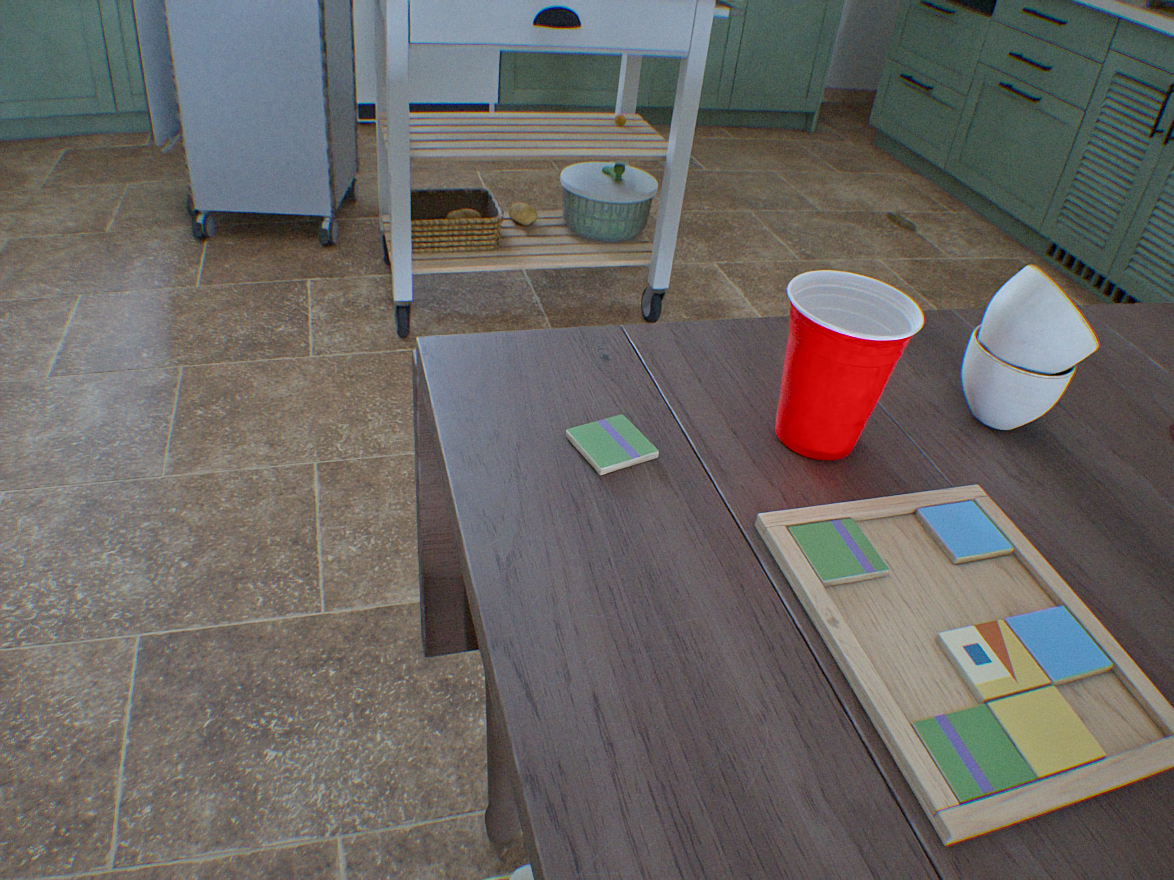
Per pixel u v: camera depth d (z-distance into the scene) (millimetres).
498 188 2968
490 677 457
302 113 2260
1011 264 2907
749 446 625
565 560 516
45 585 1385
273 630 1368
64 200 2626
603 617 483
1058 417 701
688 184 3179
